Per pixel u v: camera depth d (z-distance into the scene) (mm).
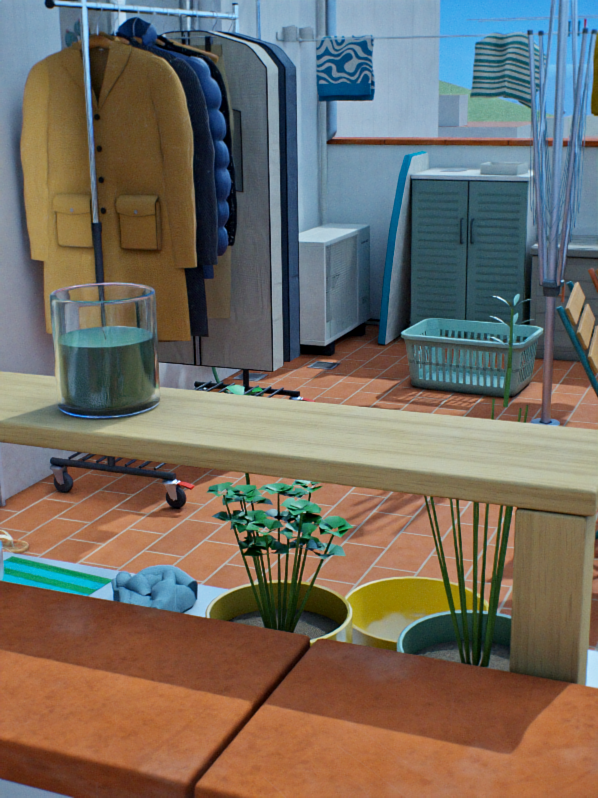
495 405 5097
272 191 4288
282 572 3444
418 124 8135
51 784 686
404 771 654
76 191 3882
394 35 7488
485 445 804
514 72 5475
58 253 3962
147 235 3791
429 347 5280
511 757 665
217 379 5240
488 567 3453
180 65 3724
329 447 806
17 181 3973
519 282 5918
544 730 692
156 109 3674
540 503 730
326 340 5949
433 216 6002
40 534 3759
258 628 824
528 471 751
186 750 678
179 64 3725
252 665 773
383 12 7254
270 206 4285
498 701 724
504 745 677
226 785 644
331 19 6299
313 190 6450
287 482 4193
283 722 705
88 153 3803
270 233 4302
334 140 6534
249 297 4396
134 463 4425
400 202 5968
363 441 817
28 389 967
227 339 4476
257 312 4402
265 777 651
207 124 3744
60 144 3839
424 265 6089
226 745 695
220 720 708
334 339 6050
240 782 646
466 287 6047
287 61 4359
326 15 6299
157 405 914
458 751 672
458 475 748
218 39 4193
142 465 3987
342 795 633
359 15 6869
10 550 3601
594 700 723
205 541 3680
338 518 1013
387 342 6247
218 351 4508
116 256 3864
